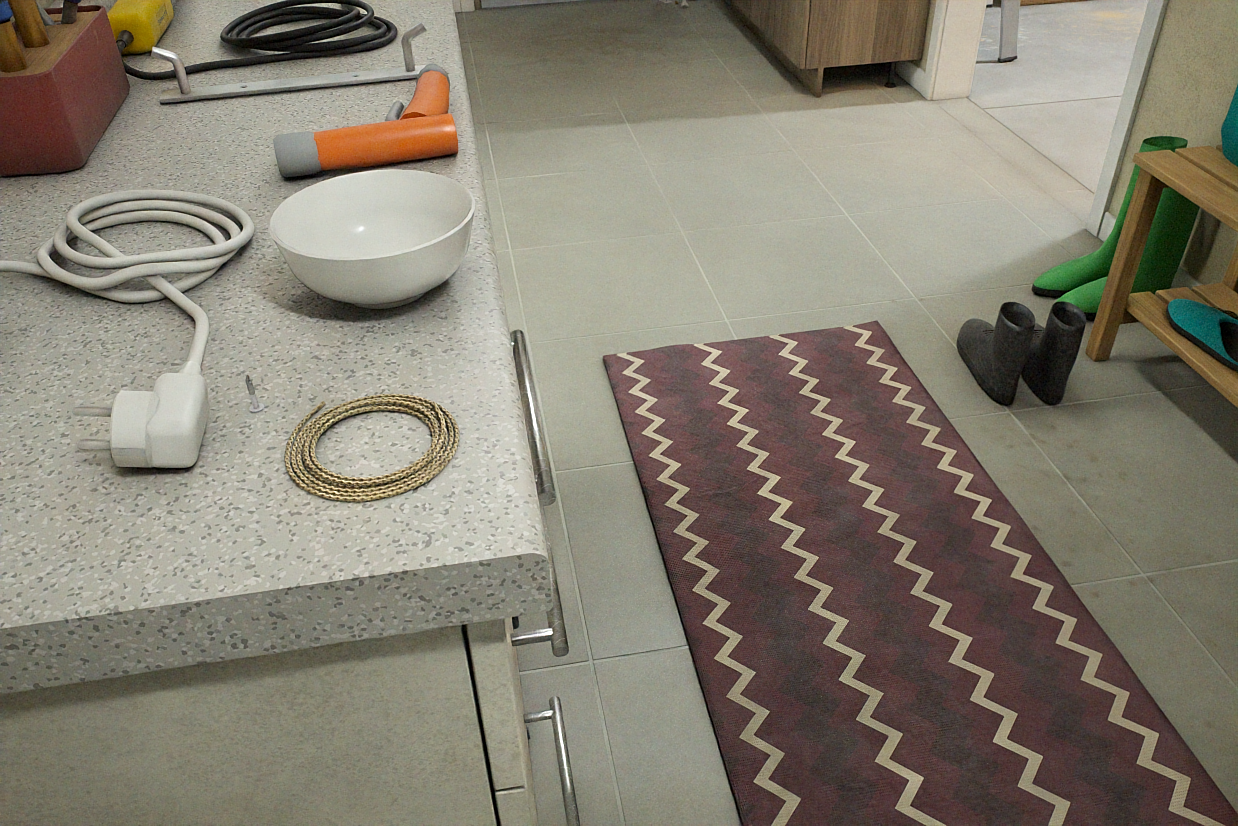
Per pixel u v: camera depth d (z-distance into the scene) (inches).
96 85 32.74
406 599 17.20
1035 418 77.41
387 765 20.41
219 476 18.91
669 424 77.51
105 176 30.37
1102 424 76.59
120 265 24.01
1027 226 103.00
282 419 20.29
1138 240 76.68
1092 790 51.90
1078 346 75.41
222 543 17.45
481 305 23.69
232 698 18.46
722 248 100.95
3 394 21.26
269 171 30.35
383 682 18.92
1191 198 69.08
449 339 22.53
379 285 22.10
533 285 95.95
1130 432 75.73
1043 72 140.00
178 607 16.41
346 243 25.12
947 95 132.33
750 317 90.35
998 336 76.63
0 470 19.22
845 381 81.57
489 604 17.63
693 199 110.23
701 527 68.22
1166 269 87.04
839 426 76.86
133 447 18.27
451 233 22.31
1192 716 55.59
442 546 17.25
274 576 16.78
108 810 19.71
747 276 96.26
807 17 127.83
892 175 113.87
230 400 20.87
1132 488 70.71
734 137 124.06
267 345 22.53
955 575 64.18
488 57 151.77
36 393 21.26
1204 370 72.53
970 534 66.91
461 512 17.93
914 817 50.96
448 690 19.38
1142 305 79.67
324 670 18.45
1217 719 55.40
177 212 27.58
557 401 80.81
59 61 29.87
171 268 24.03
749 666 58.73
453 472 18.82
